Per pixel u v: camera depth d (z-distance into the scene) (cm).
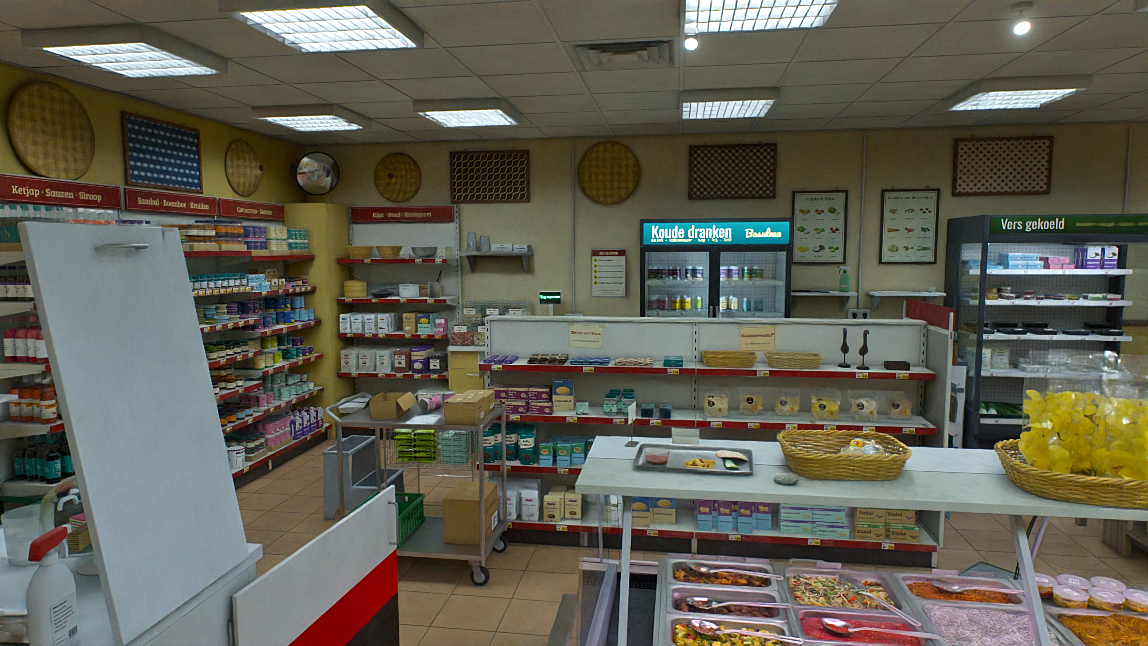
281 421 581.4
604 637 200.9
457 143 666.1
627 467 180.5
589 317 442.2
